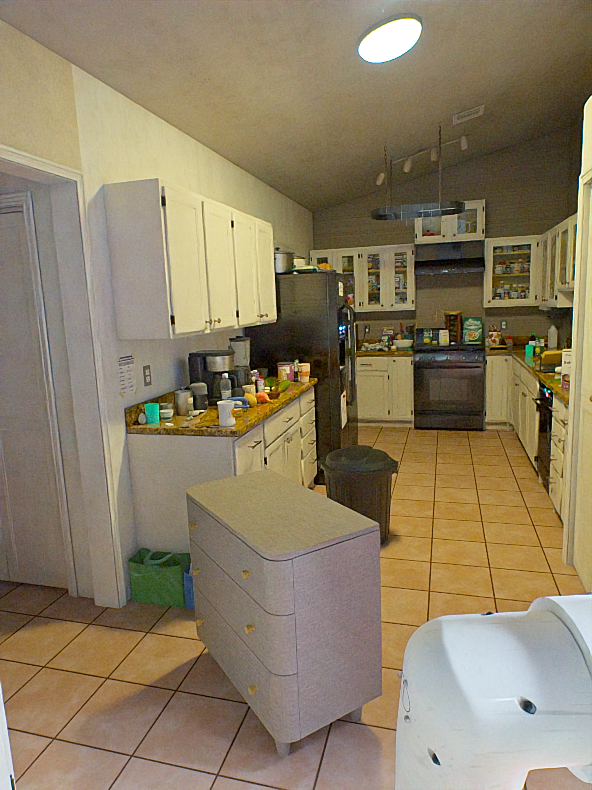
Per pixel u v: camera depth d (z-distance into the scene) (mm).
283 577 1624
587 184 2649
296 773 1748
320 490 4340
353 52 2954
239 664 1915
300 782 1715
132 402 2861
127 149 2803
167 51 2484
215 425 2745
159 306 2629
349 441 4743
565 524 2994
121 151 2752
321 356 4261
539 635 389
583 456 2781
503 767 367
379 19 2691
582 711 359
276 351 4357
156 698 2110
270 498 2076
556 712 359
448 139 5099
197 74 2753
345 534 1730
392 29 2722
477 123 4839
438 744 376
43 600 2861
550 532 3413
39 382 2748
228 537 1858
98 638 2510
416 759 406
